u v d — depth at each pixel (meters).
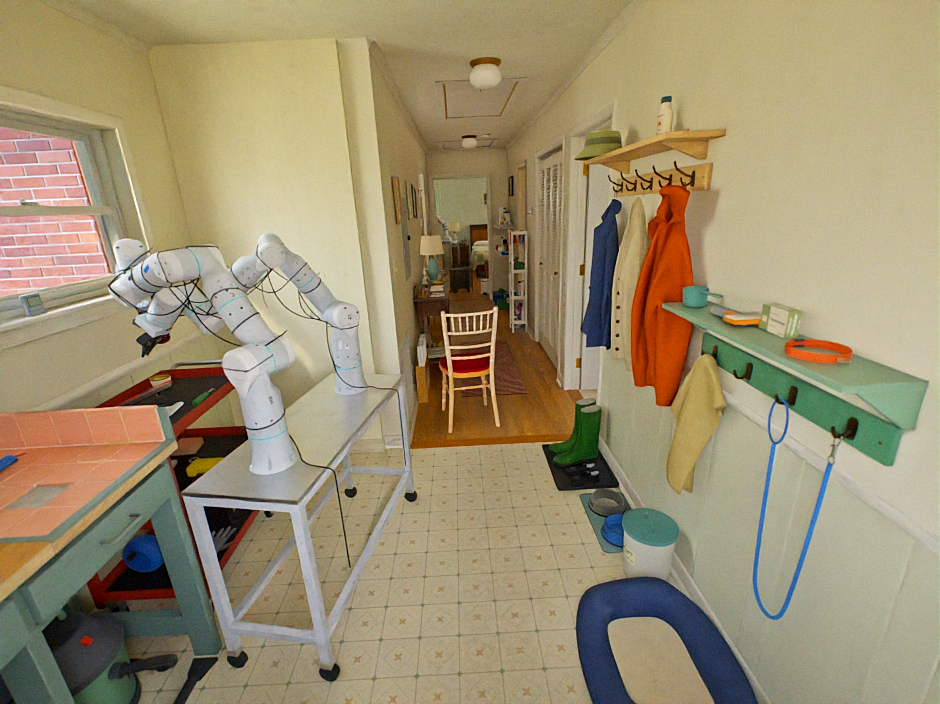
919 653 0.915
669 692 1.470
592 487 2.592
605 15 2.220
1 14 1.581
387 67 2.855
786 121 1.209
